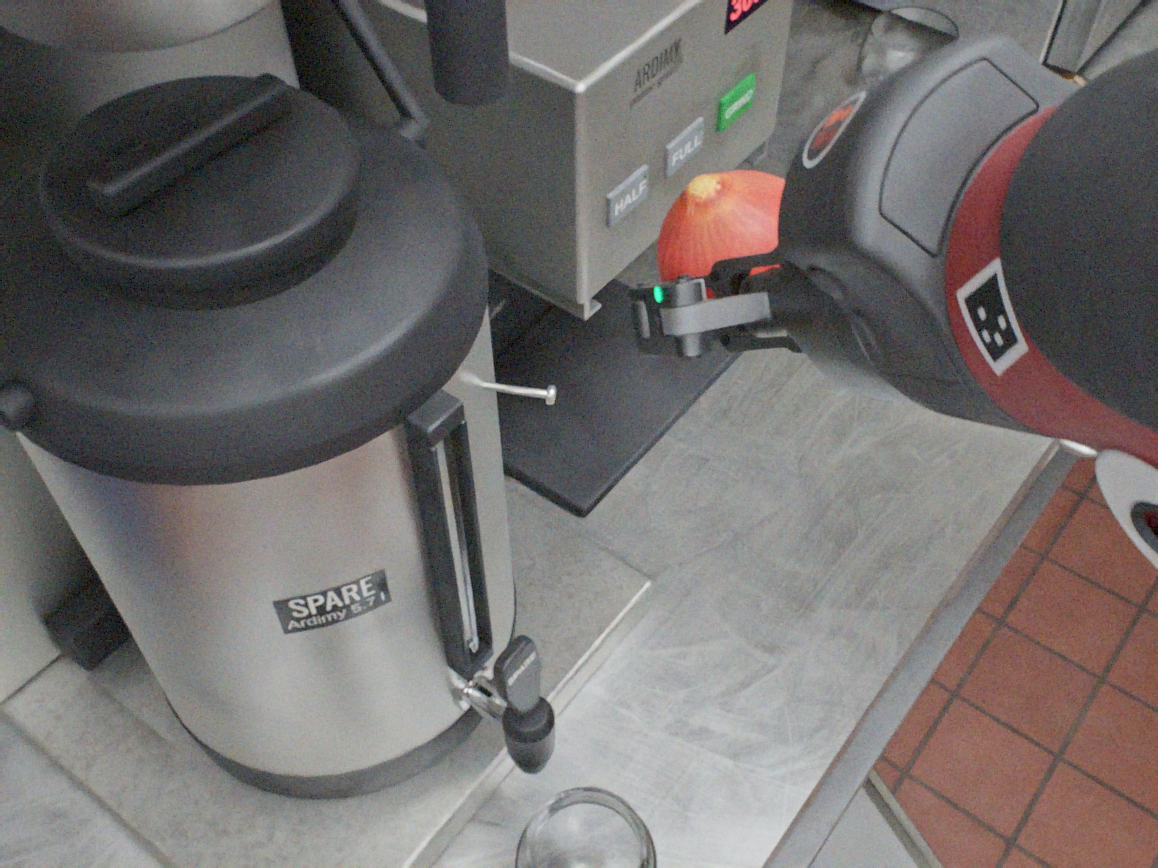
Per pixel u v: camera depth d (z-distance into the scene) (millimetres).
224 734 647
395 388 474
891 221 281
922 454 899
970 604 1561
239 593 526
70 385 451
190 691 619
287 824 688
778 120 1168
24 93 556
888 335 316
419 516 538
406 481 514
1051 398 256
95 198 450
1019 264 245
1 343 465
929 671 1498
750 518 861
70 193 463
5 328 469
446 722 681
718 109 717
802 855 1352
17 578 696
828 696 771
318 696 601
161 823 690
